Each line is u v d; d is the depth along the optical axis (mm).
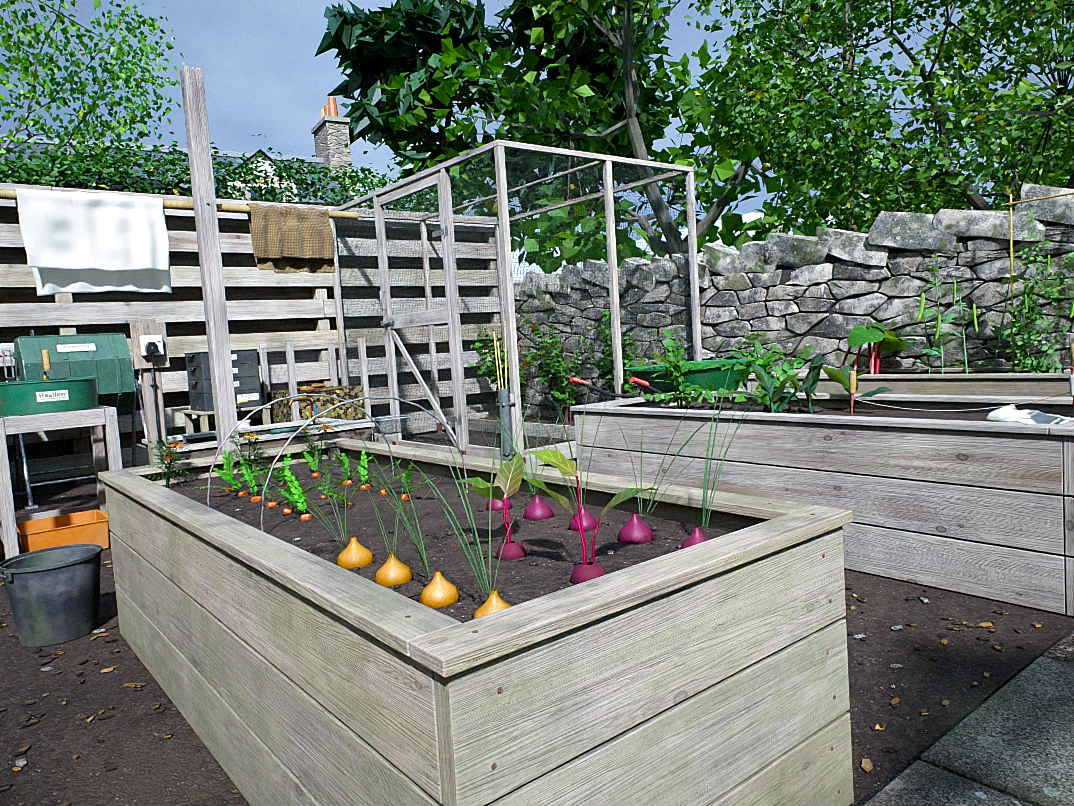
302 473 2350
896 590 2224
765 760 1100
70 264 2250
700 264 5586
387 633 829
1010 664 1722
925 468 2204
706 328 5639
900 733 1464
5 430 3062
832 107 5198
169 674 1783
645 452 3085
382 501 1830
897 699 1579
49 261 2216
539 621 823
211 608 1438
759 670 1088
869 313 4664
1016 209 4002
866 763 1361
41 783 1490
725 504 1332
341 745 995
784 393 2937
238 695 1350
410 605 901
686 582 966
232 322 6052
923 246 4357
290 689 1132
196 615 1533
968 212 4171
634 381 4267
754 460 2660
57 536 3232
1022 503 2018
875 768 1356
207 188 2433
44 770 1537
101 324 5486
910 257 4441
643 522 1471
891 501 2292
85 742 1637
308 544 1470
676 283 5821
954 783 1299
